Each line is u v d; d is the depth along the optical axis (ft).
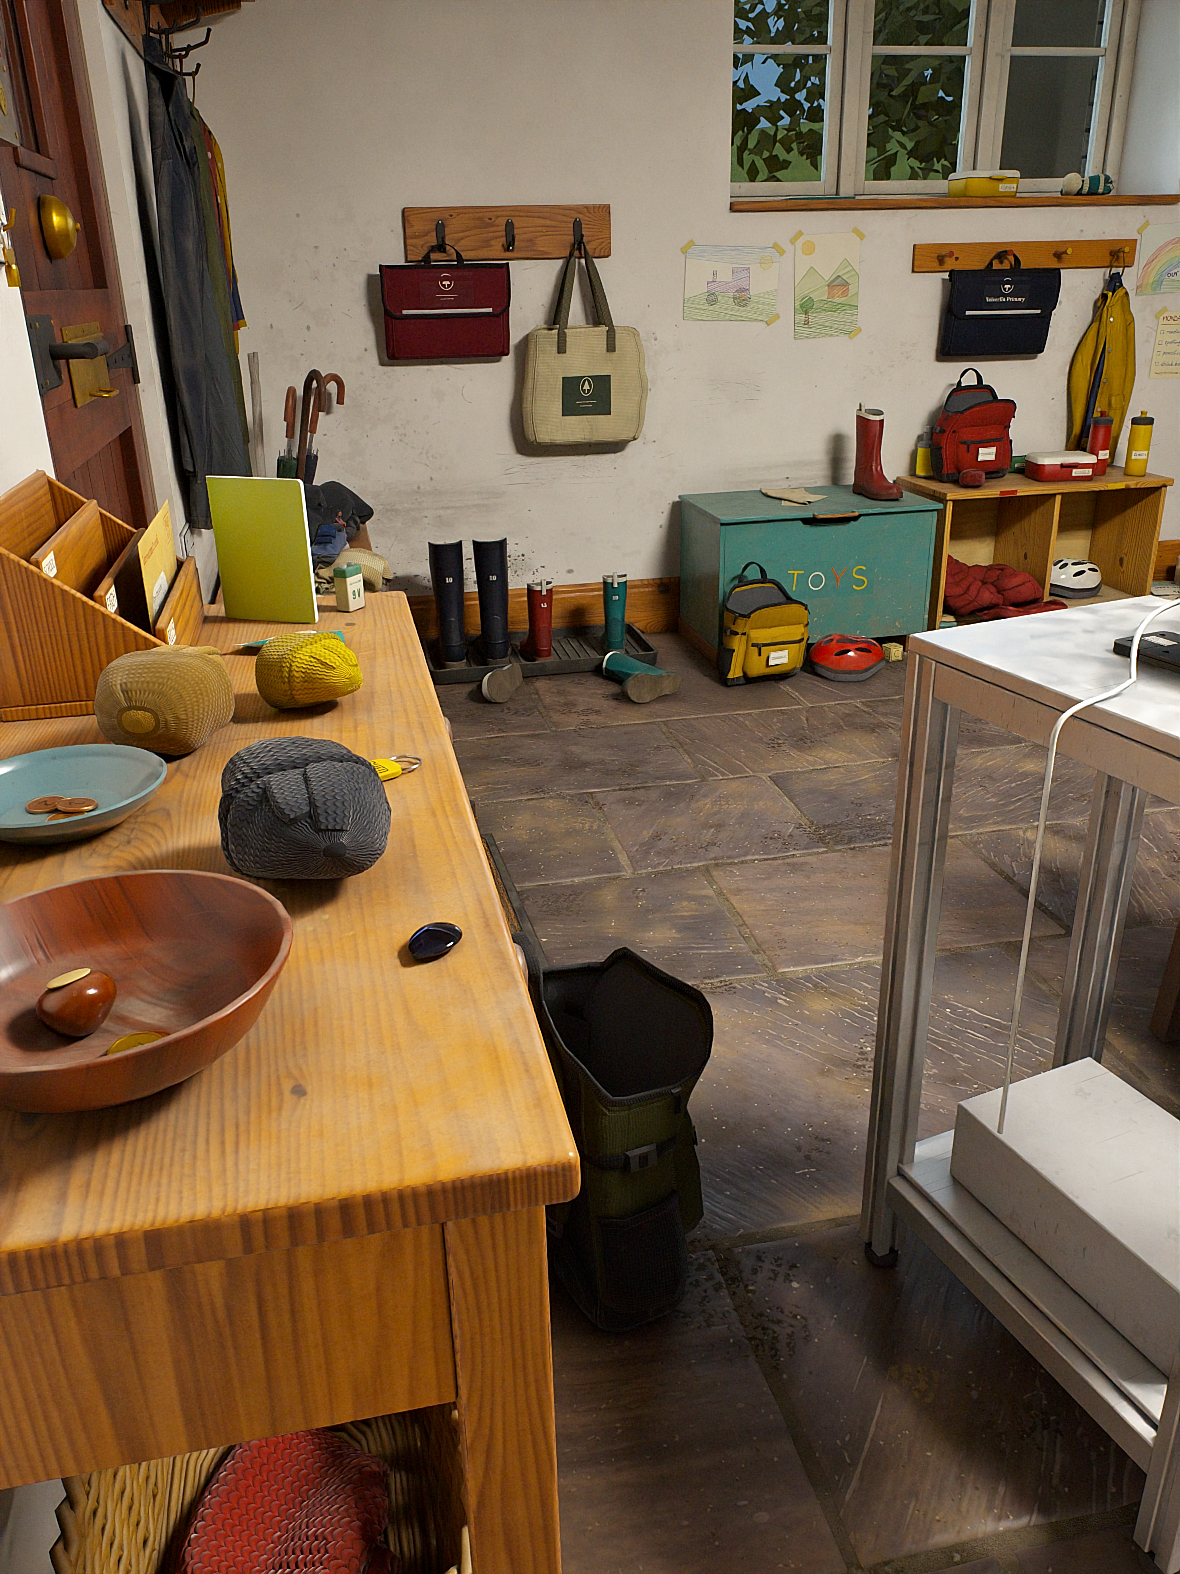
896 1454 4.006
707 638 12.176
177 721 2.714
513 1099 1.620
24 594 2.972
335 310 11.395
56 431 4.908
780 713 10.713
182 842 2.392
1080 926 4.656
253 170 10.824
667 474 12.643
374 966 1.942
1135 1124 4.262
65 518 3.785
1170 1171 4.038
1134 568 13.134
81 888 1.871
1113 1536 3.733
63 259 5.792
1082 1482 3.898
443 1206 1.496
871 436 11.998
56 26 6.085
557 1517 1.854
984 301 12.352
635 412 11.951
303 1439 3.093
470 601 12.666
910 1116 4.491
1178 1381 3.356
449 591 11.499
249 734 2.956
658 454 12.544
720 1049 6.116
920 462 12.846
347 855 2.067
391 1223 1.489
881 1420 4.125
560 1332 4.503
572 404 11.809
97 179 6.552
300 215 11.036
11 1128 1.590
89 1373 1.594
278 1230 1.458
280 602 3.903
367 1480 2.915
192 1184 1.482
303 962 1.959
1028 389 13.114
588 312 11.872
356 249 11.237
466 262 11.474
